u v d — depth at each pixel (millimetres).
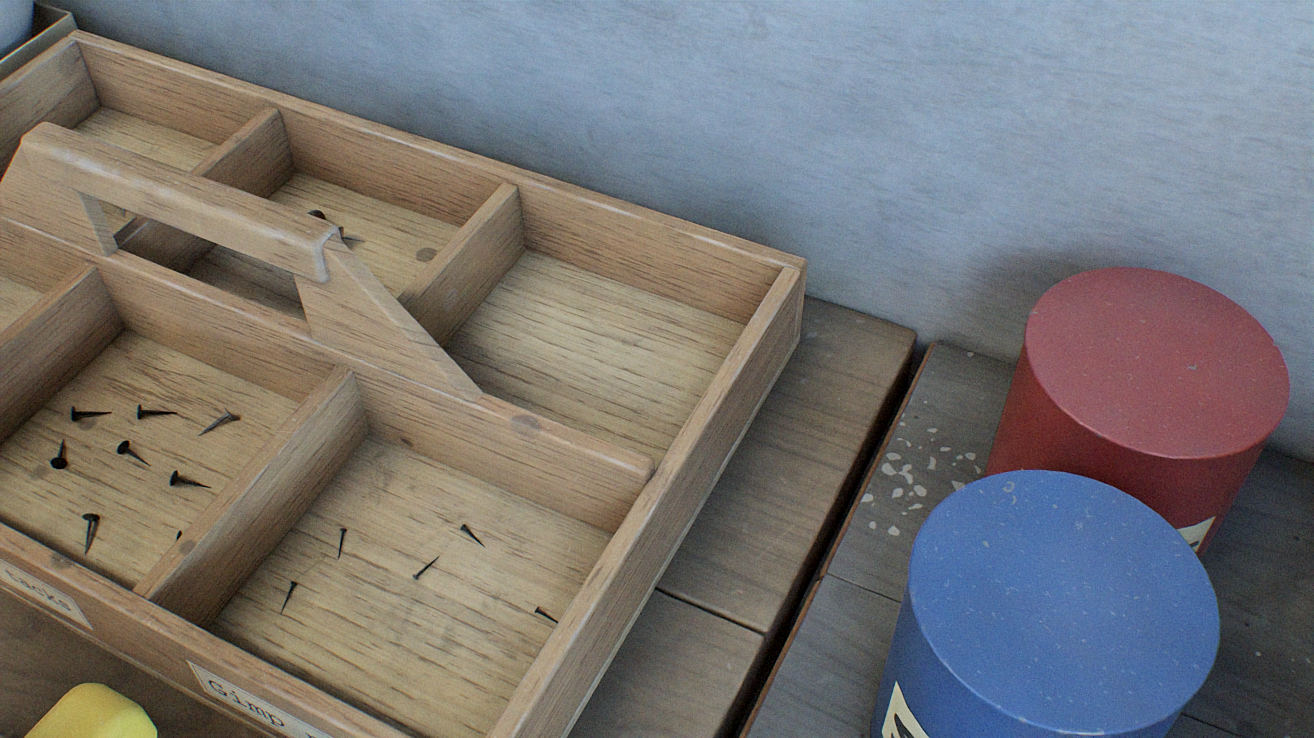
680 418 513
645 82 538
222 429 511
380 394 482
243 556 452
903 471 501
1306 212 434
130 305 532
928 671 343
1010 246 506
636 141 564
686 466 447
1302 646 443
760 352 492
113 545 472
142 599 404
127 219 605
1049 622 338
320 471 482
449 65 586
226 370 531
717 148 544
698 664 442
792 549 476
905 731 373
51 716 222
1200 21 406
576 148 585
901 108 486
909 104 483
